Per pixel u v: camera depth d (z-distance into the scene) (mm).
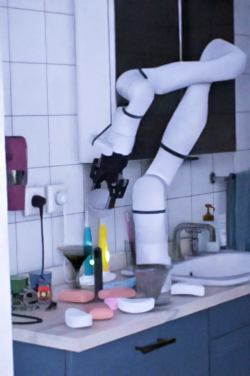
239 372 2630
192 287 2398
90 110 2671
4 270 1432
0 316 1411
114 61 2602
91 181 2767
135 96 2208
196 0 2934
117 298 2311
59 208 2625
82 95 2686
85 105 2681
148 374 2247
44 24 2578
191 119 2409
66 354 2016
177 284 2424
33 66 2546
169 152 2449
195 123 2413
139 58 2693
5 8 2451
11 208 2383
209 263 3001
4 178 1426
